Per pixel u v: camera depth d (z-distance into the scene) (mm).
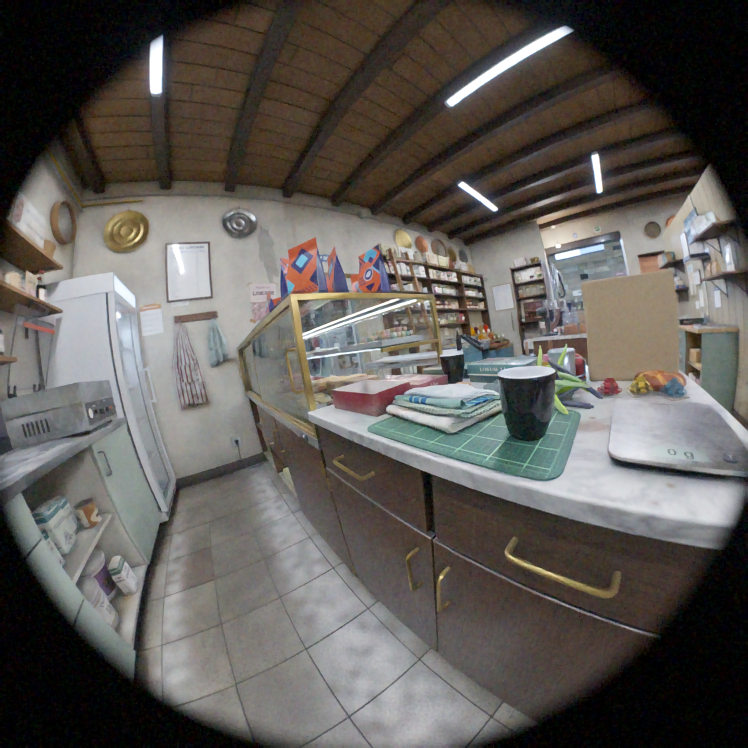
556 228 4093
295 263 803
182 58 555
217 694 298
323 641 563
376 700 339
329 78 1066
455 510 311
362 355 3428
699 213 882
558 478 199
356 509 600
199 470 1905
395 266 3015
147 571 763
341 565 958
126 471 942
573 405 356
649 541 109
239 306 2197
